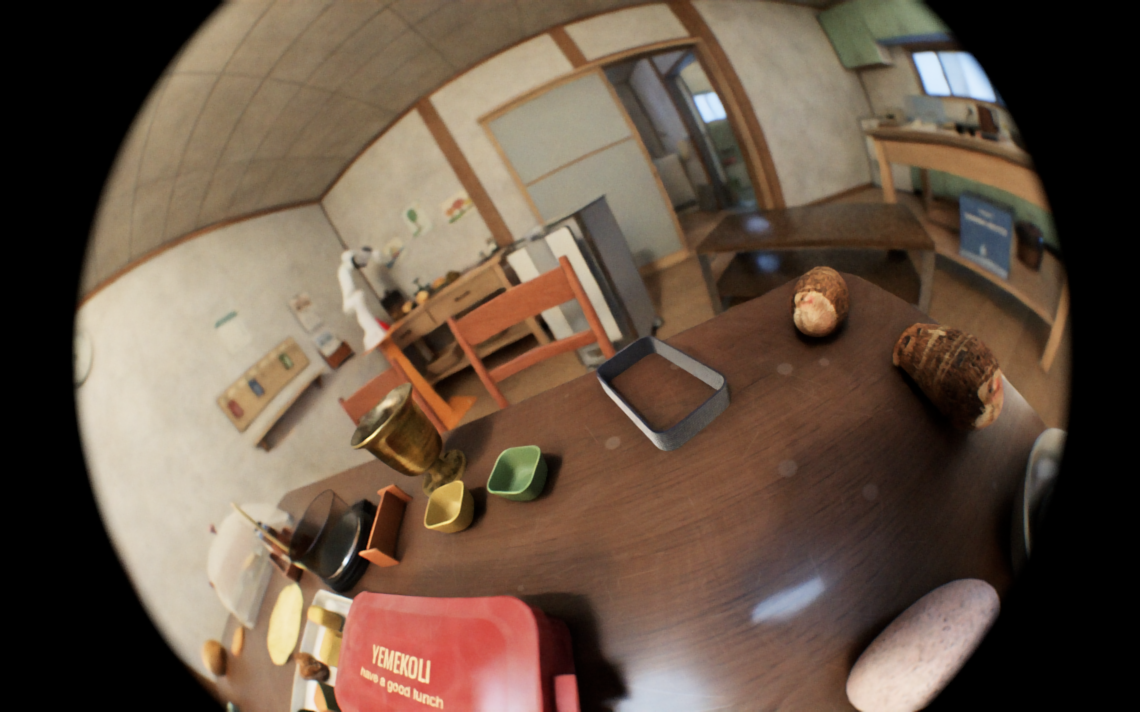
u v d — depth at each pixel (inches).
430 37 34.93
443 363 93.86
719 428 7.53
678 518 6.04
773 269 52.57
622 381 11.54
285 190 51.75
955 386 2.30
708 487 6.30
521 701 2.27
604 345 29.10
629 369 11.95
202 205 20.95
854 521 3.40
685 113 102.25
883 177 28.31
